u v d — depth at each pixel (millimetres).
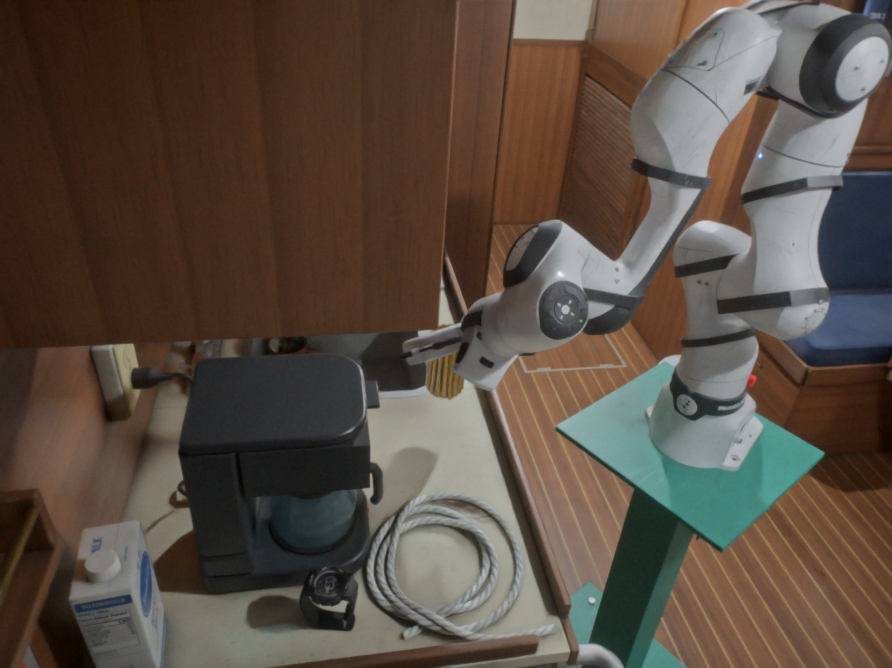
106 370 895
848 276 2568
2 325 481
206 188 450
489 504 1041
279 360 878
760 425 1258
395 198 477
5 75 395
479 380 924
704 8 2474
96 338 498
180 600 878
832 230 2439
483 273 1868
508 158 3772
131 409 946
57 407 766
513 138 3713
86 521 839
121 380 914
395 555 954
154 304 491
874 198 2389
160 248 468
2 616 513
